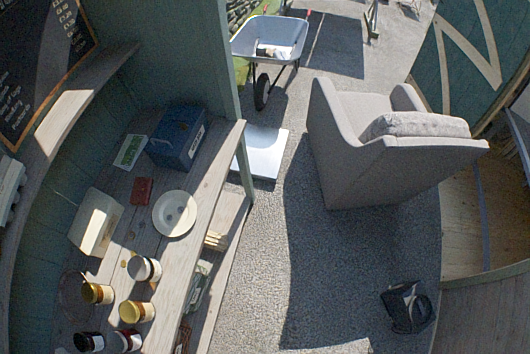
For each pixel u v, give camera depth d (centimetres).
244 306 122.3
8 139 28.9
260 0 342.6
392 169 81.7
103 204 56.6
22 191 29.7
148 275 47.5
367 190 107.8
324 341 109.2
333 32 279.6
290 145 179.1
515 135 89.7
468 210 144.2
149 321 47.4
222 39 50.5
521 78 60.2
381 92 212.7
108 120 70.7
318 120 141.9
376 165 77.2
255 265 135.3
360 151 85.6
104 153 72.4
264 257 137.7
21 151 34.9
